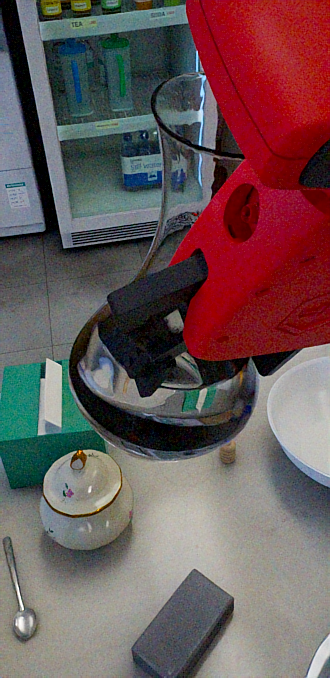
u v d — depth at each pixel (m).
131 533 0.694
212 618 0.594
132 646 0.582
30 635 0.614
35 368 0.777
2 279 2.454
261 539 0.679
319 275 0.228
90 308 2.277
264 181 0.156
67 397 0.735
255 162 0.155
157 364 0.299
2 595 0.652
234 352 0.275
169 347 0.286
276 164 0.151
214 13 0.160
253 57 0.151
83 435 0.698
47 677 0.591
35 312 2.279
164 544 0.682
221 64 0.158
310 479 0.734
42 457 0.717
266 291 0.231
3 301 2.343
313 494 0.718
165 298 0.253
